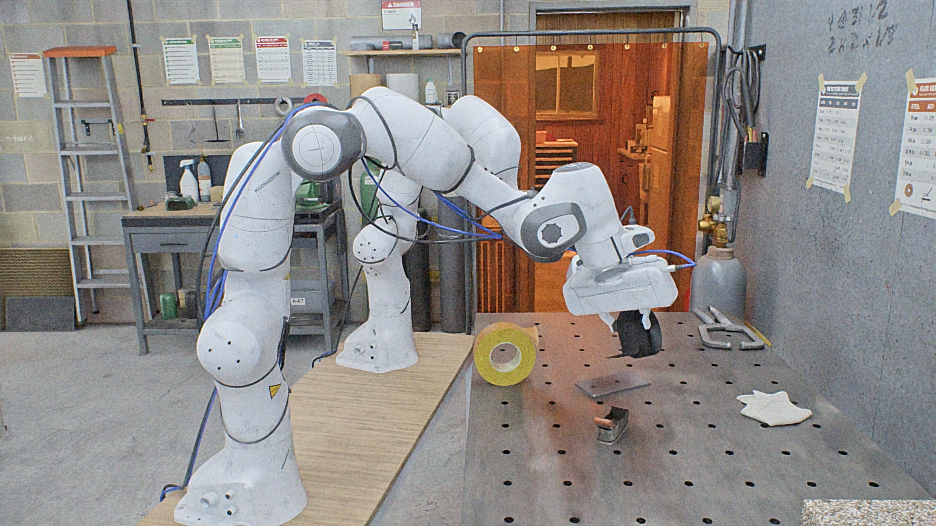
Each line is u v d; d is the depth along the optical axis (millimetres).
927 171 1384
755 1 2283
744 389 1483
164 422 3303
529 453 1234
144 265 4519
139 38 4300
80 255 4666
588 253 1146
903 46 1463
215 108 4343
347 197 4505
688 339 1786
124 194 4405
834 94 1759
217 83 4352
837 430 1298
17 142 4490
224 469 1121
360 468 1299
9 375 3902
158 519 1152
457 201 4256
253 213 1008
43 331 4630
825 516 935
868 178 1603
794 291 2004
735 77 2477
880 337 1559
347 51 3989
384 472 1284
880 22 1549
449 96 4196
